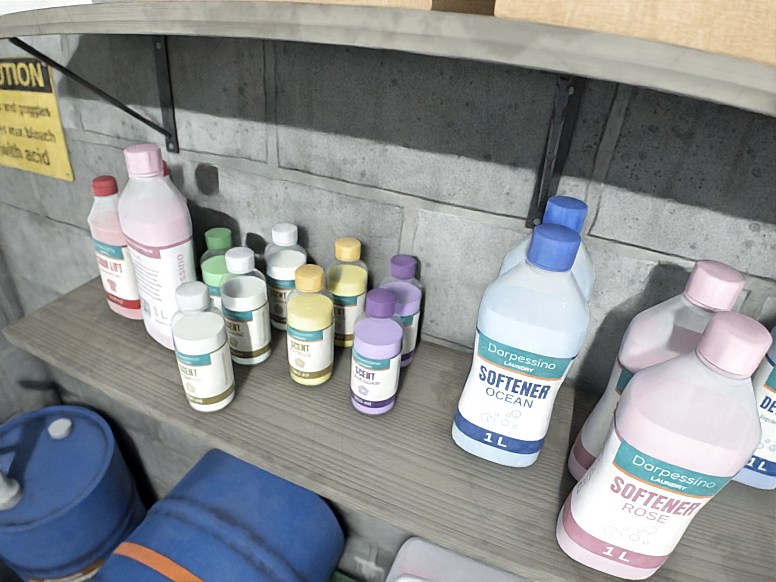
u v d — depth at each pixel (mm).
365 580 1088
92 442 1094
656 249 468
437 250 568
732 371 260
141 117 577
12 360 1118
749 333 256
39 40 650
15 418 1104
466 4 272
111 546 1055
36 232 910
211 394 481
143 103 632
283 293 596
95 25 276
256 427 486
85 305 644
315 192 595
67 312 626
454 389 562
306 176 589
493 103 461
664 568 378
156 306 547
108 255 576
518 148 473
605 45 184
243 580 721
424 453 476
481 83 456
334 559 908
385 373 479
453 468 463
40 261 960
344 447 474
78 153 738
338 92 517
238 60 544
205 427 479
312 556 835
